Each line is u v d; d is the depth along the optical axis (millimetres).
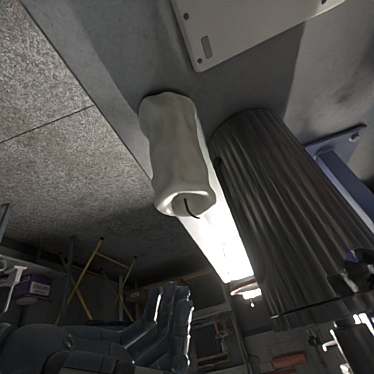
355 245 135
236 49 171
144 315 218
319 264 134
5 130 1106
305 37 185
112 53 164
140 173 1577
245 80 205
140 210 1973
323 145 302
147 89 192
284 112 246
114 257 2710
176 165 145
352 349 136
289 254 146
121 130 220
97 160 1393
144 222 2164
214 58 173
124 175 1558
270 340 2828
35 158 1280
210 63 176
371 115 282
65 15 141
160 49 169
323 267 133
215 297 3291
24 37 829
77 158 1346
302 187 164
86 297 2553
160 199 139
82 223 1942
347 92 242
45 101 1033
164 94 190
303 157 188
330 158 305
